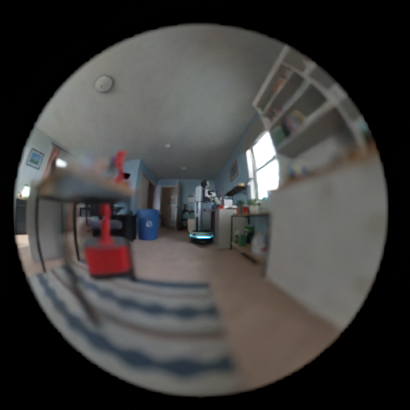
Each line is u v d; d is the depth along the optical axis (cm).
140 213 220.5
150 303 45.9
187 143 240.5
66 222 17.1
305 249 38.5
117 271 64.0
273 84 40.5
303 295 28.0
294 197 50.2
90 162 28.2
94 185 32.9
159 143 230.4
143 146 231.7
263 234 143.2
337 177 18.4
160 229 453.1
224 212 187.3
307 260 35.1
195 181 515.2
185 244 215.6
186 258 137.2
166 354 12.9
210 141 231.8
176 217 411.4
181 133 201.0
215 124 172.3
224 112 137.9
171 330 28.0
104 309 25.4
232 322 34.0
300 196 45.2
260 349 12.0
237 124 164.8
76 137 95.2
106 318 20.1
